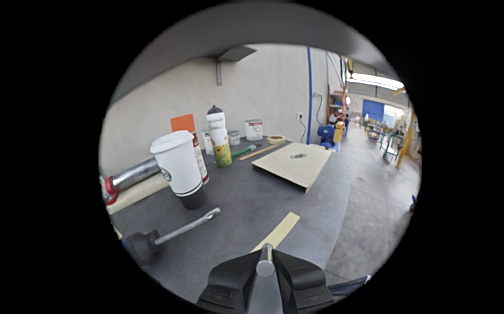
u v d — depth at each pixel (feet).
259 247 0.472
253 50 1.376
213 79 1.663
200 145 1.951
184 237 0.482
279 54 2.538
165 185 0.902
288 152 1.415
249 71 2.129
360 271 1.179
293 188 0.896
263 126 3.071
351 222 2.726
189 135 0.570
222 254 0.427
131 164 1.021
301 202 0.747
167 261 0.308
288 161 1.190
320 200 0.738
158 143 0.430
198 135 1.862
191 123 0.761
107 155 0.630
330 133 5.147
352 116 42.402
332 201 0.707
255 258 0.228
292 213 0.666
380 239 1.676
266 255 0.200
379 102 29.008
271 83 2.751
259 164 1.160
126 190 0.639
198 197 0.691
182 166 0.546
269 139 1.990
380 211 2.608
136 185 0.744
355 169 5.682
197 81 1.472
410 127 5.202
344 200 0.689
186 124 0.717
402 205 2.222
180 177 0.553
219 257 0.409
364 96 34.036
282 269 0.176
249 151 1.698
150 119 1.127
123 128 0.797
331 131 5.089
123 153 0.878
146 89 0.895
